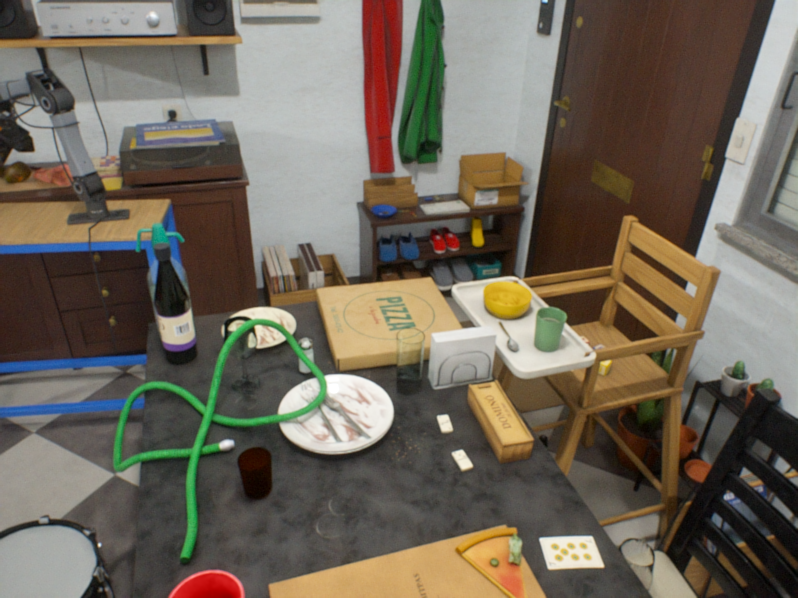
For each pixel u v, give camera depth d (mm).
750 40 1774
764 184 1814
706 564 1313
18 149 2113
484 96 3013
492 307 1607
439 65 2716
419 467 1227
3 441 2292
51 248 1937
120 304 2562
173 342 1455
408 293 1727
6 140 2090
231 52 2577
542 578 1023
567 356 1488
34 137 2517
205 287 2642
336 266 3073
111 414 2434
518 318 1629
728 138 1894
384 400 1362
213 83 2617
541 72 2861
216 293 2672
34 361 2486
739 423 1229
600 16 2403
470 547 1052
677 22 2032
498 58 2937
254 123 2750
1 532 1674
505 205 3076
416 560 1038
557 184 2859
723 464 1263
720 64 1890
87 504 2055
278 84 2697
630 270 1785
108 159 2486
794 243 1746
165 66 2530
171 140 2319
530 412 2512
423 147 2972
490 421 1272
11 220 2029
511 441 1223
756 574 1193
